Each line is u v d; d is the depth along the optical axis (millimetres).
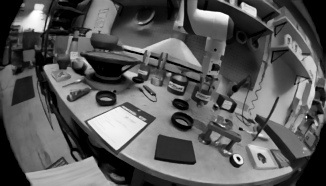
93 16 903
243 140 266
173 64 722
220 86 728
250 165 146
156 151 173
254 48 486
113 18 836
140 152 168
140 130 228
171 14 666
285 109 507
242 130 327
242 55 589
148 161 153
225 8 397
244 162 161
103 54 466
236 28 548
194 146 220
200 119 367
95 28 931
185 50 613
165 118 315
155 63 685
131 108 307
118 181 473
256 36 472
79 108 209
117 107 285
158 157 157
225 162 170
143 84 571
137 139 200
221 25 217
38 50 611
